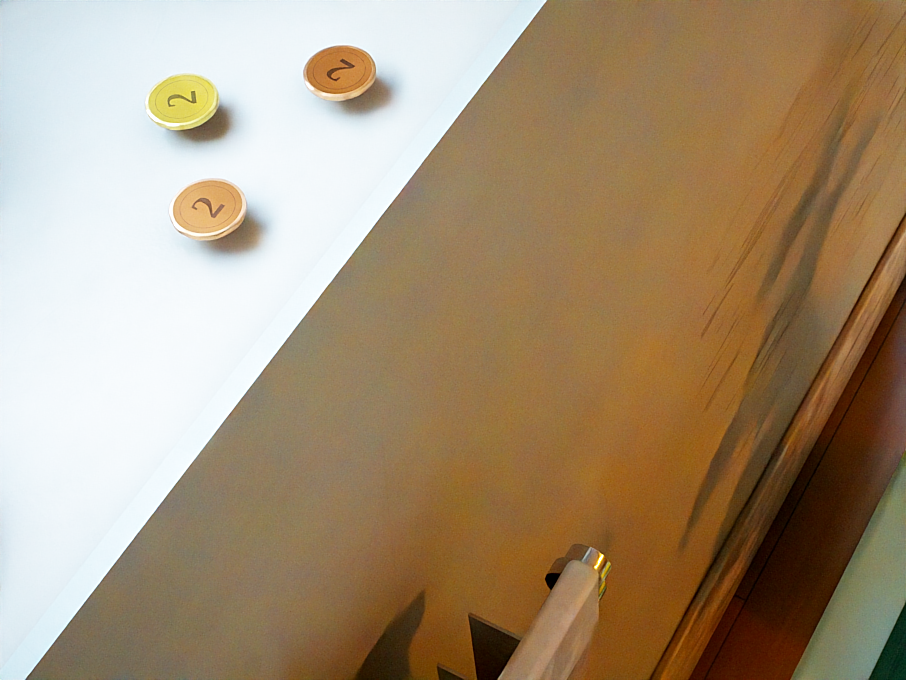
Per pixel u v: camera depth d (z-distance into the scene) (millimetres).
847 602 830
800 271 1208
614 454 933
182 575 515
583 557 688
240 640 574
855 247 1378
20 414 515
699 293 965
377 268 556
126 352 526
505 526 800
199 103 573
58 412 515
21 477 502
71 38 608
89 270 546
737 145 912
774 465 1400
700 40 778
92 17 614
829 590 1453
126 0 619
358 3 612
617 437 924
